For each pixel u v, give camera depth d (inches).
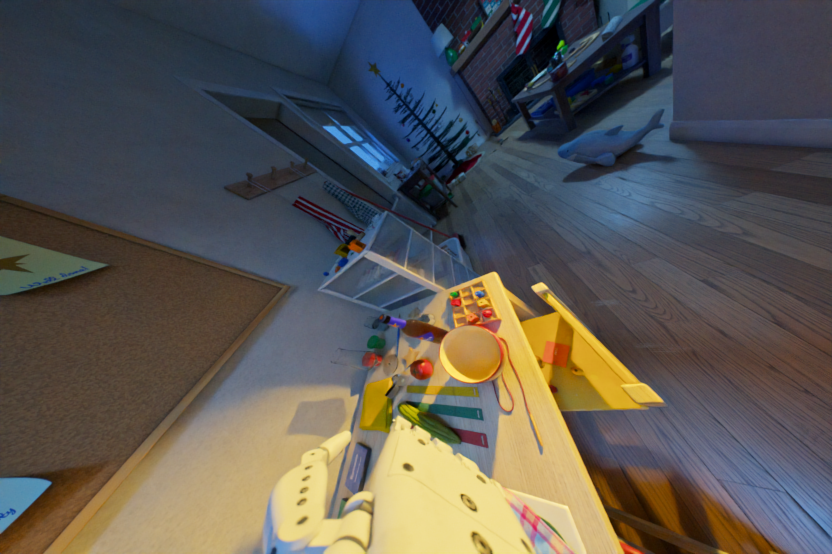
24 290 13.48
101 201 19.83
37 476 11.07
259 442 17.70
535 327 22.71
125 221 20.19
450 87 110.21
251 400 18.89
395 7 88.25
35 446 11.46
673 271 24.91
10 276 13.96
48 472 11.31
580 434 22.05
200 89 38.90
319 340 26.55
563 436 10.17
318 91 94.24
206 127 34.61
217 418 16.88
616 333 25.13
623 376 10.32
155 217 22.10
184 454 14.83
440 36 89.65
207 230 24.99
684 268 24.36
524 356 13.91
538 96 64.84
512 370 13.90
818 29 17.91
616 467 19.10
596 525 7.99
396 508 2.57
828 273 17.50
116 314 16.14
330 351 26.70
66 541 10.55
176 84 35.65
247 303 22.91
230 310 21.44
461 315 20.64
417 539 2.22
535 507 9.39
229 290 22.45
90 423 12.91
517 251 46.82
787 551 12.69
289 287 27.19
